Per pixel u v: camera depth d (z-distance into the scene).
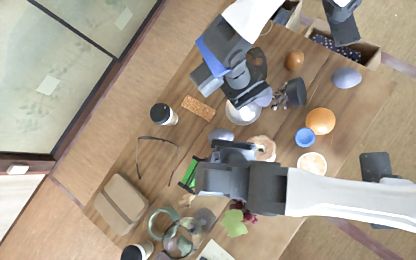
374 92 0.717
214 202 0.779
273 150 0.732
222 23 0.461
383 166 0.677
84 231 1.647
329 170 0.716
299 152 0.741
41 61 1.341
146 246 0.755
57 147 1.776
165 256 0.786
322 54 0.766
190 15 1.690
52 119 1.609
